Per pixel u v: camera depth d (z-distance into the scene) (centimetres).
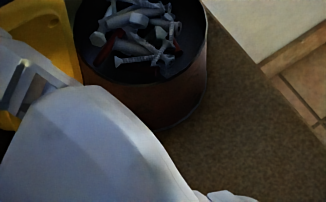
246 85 66.3
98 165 38.8
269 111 65.3
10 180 40.7
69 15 68.7
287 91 164.9
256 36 151.1
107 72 62.2
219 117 65.2
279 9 148.7
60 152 39.6
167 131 64.9
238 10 140.1
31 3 53.6
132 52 59.9
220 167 63.5
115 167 38.6
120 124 39.4
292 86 165.3
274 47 159.0
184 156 64.0
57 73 41.9
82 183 39.1
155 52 59.4
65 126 39.6
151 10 60.9
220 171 63.4
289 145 64.1
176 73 58.9
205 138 64.5
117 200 38.4
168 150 64.2
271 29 152.6
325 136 160.8
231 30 143.8
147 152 39.1
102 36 59.7
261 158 63.7
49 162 39.8
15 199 40.6
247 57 67.3
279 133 64.5
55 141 39.7
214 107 65.6
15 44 43.1
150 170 38.6
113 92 60.4
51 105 40.1
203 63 62.3
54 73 41.6
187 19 63.8
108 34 63.5
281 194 62.5
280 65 164.0
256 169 63.4
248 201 47.9
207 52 67.6
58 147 39.6
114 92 60.3
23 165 40.4
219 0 134.0
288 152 63.9
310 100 164.0
